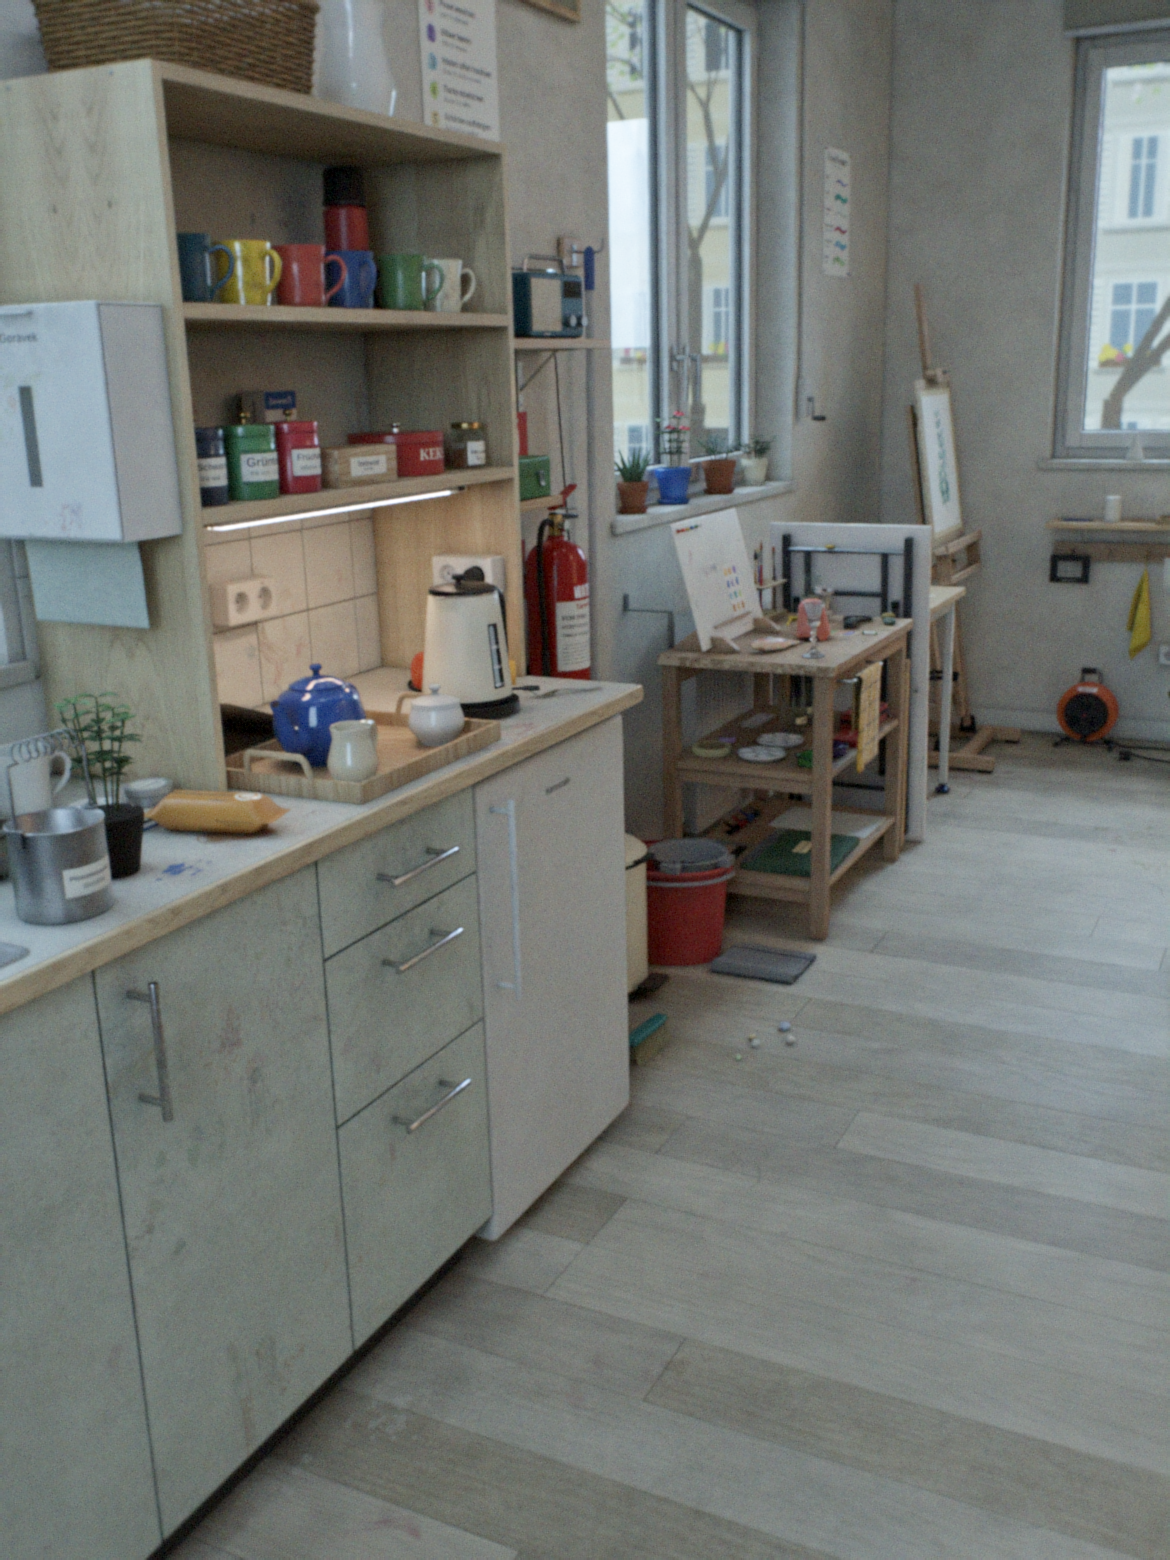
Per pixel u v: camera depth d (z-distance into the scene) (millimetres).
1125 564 5725
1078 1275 2459
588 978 2743
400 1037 2178
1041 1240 2559
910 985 3616
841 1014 3465
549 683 2801
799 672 3736
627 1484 2026
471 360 2738
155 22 1932
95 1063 1624
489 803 2348
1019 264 5627
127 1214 1694
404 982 2173
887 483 6064
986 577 5978
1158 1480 2008
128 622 2035
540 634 3417
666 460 4472
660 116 4218
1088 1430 2104
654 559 4161
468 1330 2360
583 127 3544
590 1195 2736
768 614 4397
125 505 1914
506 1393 2212
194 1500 1856
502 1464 2069
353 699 2217
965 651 6092
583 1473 2048
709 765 3930
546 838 2536
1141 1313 2358
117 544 2003
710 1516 1966
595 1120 2836
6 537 2017
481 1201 2453
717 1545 1917
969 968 3707
